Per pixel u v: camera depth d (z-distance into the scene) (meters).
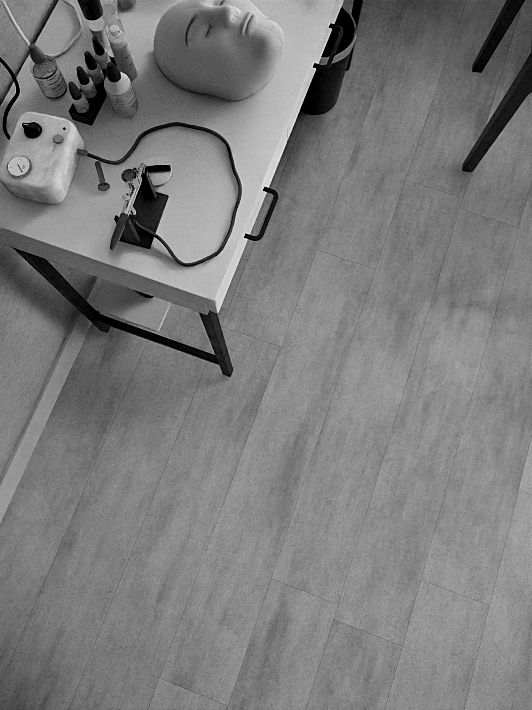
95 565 1.498
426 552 1.505
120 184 0.925
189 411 1.597
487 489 1.544
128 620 1.465
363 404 1.601
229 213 0.912
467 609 1.471
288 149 1.800
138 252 0.895
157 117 0.955
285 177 1.776
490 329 1.655
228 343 1.645
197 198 0.918
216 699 1.421
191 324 1.660
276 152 0.950
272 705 1.417
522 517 1.526
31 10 0.978
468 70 1.871
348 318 1.663
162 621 1.465
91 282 1.586
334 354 1.637
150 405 1.602
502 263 1.705
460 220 1.740
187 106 0.960
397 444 1.574
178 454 1.568
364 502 1.536
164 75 0.961
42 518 1.527
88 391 1.612
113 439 1.578
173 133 0.948
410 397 1.606
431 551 1.506
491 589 1.482
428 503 1.536
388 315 1.665
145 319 1.500
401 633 1.457
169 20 0.892
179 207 0.914
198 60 0.887
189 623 1.463
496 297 1.679
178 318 1.664
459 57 1.884
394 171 1.781
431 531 1.518
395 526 1.521
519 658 1.443
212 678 1.432
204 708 1.416
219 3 0.882
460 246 1.719
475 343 1.644
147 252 0.895
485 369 1.626
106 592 1.482
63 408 1.600
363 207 1.751
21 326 1.304
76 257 0.917
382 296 1.680
